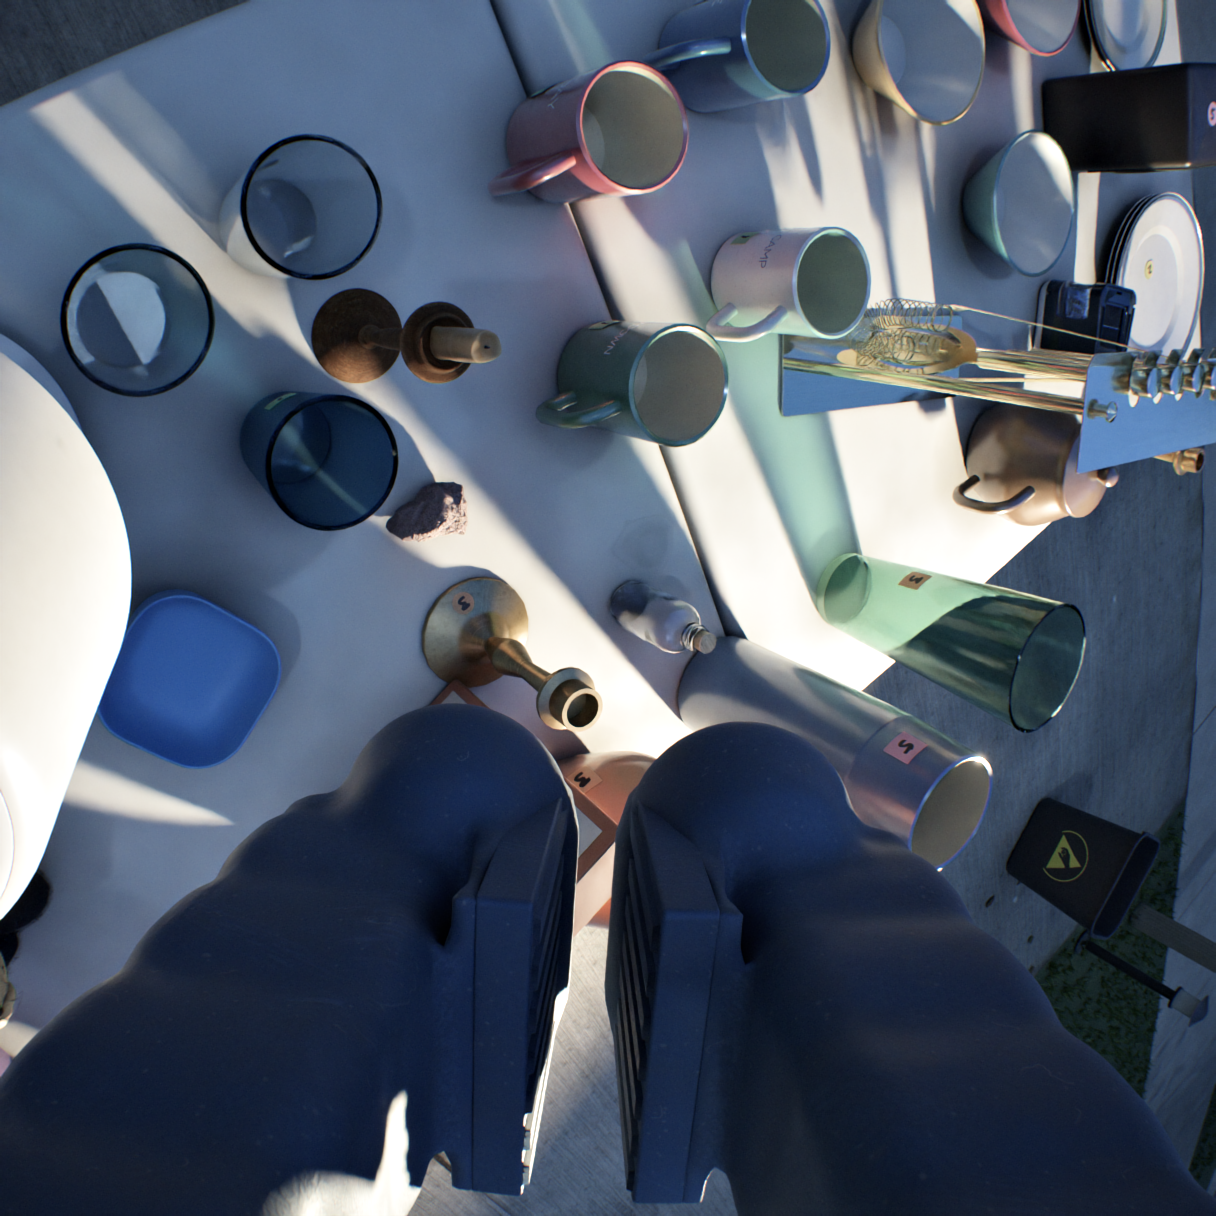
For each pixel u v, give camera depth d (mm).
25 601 203
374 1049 68
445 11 502
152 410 494
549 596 682
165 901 590
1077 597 2570
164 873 584
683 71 570
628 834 114
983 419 874
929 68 685
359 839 100
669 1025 86
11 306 435
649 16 571
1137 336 989
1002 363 613
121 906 573
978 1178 52
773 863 99
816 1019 73
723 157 640
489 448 618
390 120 510
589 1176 2201
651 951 85
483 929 84
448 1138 89
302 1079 59
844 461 804
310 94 480
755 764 106
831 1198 56
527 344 608
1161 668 3106
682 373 624
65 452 238
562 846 108
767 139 654
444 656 640
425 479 601
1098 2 786
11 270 429
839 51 662
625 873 114
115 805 552
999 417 845
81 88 417
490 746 108
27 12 898
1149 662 3024
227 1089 56
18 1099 53
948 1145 55
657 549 722
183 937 76
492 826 100
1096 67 836
